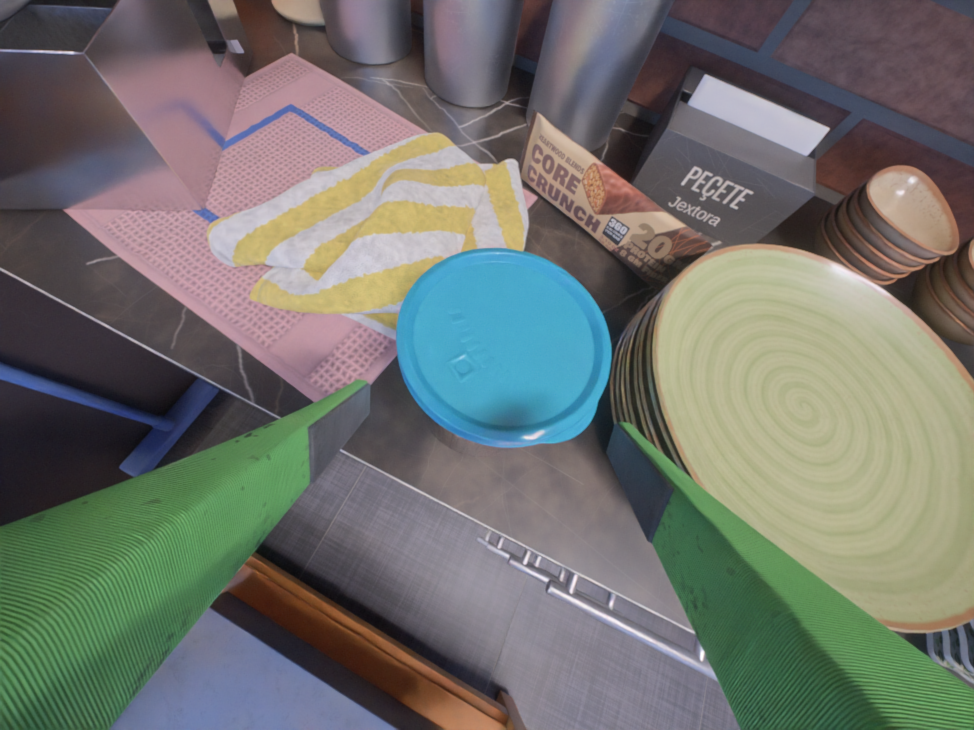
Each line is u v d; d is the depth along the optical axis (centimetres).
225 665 65.6
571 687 91.3
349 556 96.7
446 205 25.6
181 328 23.6
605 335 16.3
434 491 21.6
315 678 66.6
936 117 29.7
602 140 36.0
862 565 17.0
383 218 22.1
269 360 23.3
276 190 29.0
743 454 19.1
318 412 7.7
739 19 30.3
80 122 20.4
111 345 67.4
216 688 64.1
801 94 32.5
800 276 23.6
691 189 31.0
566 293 17.4
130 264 24.8
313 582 93.3
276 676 66.0
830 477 19.2
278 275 24.6
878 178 29.9
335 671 71.9
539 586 99.6
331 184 26.7
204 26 33.5
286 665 66.8
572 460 23.5
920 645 21.6
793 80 32.1
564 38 28.4
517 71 40.8
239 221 24.1
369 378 23.6
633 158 37.1
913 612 15.4
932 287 30.7
